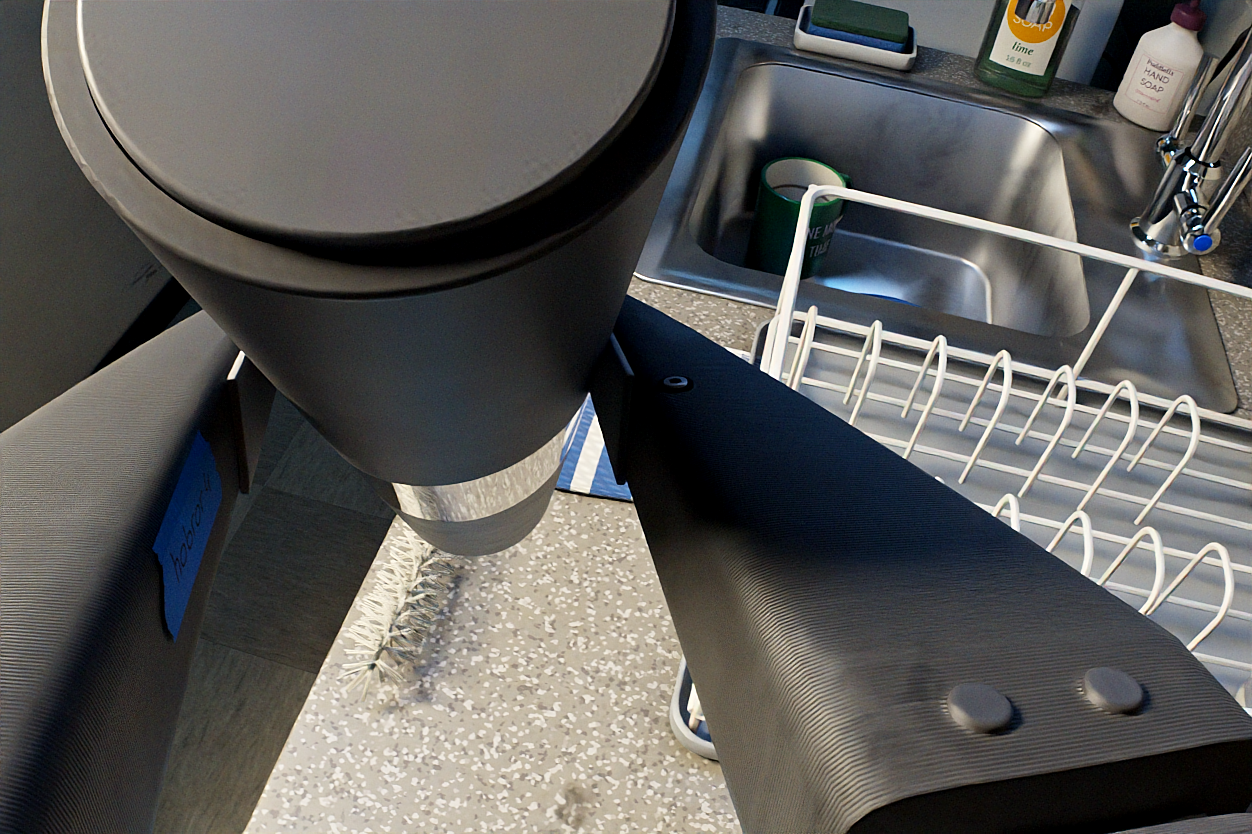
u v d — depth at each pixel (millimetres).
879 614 72
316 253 62
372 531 1593
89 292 1621
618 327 129
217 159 61
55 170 1453
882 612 72
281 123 62
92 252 1602
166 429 92
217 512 99
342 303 62
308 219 61
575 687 455
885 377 609
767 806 70
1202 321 684
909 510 87
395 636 442
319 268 61
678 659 469
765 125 943
